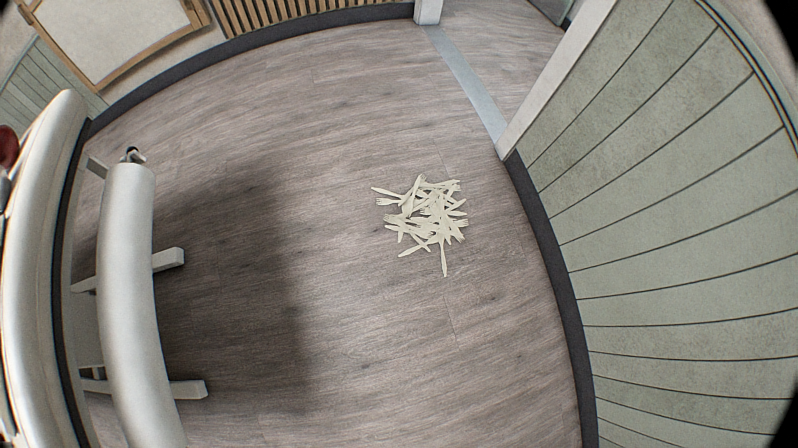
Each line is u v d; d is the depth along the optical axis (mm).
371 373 710
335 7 1043
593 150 497
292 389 682
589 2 312
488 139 966
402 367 718
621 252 474
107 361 198
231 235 820
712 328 207
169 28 733
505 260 824
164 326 705
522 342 743
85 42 458
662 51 217
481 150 948
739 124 118
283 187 877
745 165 126
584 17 348
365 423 659
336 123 964
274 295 768
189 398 578
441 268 812
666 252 338
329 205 862
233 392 661
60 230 178
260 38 1080
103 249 247
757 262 114
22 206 102
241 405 650
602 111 429
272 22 1015
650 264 385
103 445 452
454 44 1158
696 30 125
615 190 460
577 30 387
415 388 699
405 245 830
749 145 109
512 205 884
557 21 1331
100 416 512
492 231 853
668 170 302
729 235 179
